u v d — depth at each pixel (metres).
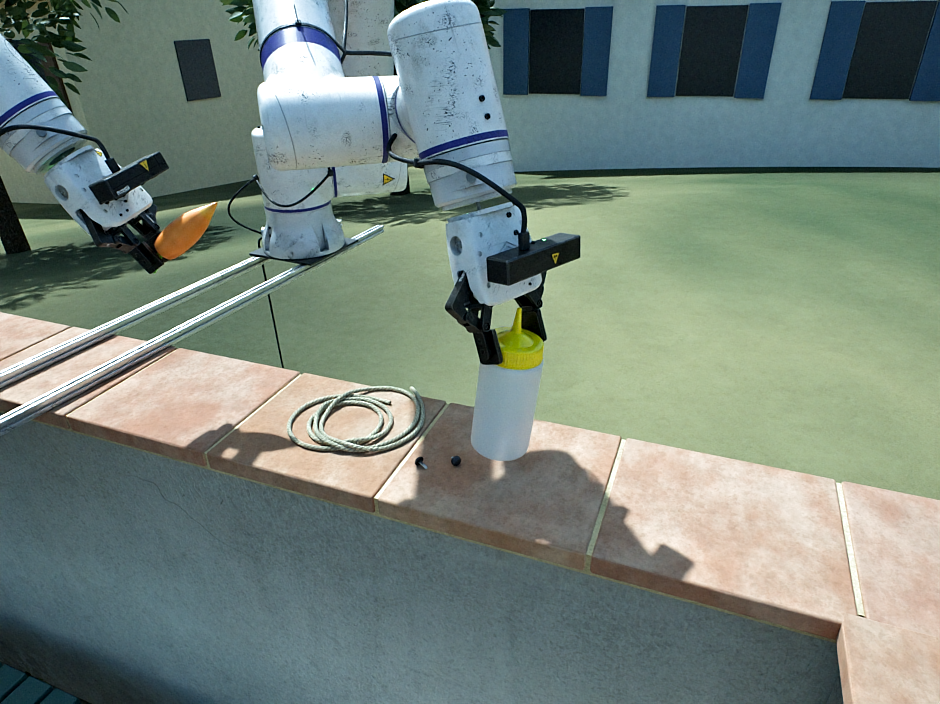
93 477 1.072
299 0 0.775
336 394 1.001
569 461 0.853
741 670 0.730
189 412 0.977
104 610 1.312
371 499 0.801
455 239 0.689
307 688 1.143
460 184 0.648
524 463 0.852
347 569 0.925
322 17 0.785
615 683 0.823
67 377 1.079
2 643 1.649
